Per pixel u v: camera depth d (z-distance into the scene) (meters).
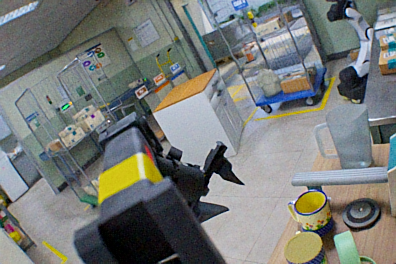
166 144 4.464
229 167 0.479
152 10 5.460
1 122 6.575
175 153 0.539
